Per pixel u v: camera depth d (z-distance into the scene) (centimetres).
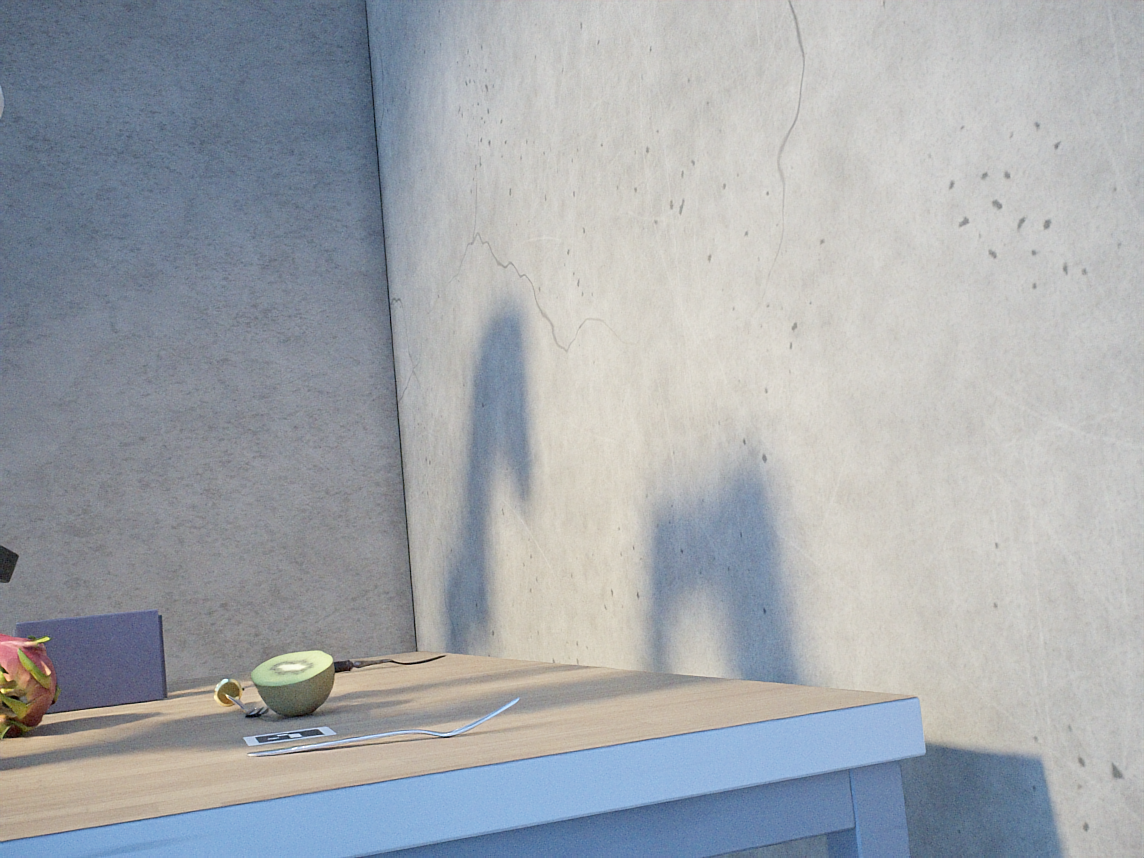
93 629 115.6
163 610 184.9
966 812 73.6
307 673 86.9
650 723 65.4
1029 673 68.1
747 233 94.4
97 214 189.3
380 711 86.0
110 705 115.3
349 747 67.8
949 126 72.1
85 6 193.0
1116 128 60.6
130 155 192.3
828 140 83.7
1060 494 65.2
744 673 98.1
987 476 70.5
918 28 74.3
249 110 200.0
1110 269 61.4
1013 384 68.2
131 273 189.9
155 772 65.2
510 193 145.1
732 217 96.4
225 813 52.2
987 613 71.0
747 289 94.8
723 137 97.1
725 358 98.5
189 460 189.2
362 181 205.1
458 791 56.0
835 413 84.4
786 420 90.4
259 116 200.4
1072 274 63.7
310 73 204.5
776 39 89.2
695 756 60.6
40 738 90.6
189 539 187.6
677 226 105.3
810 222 86.2
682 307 105.1
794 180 87.9
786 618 91.7
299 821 53.3
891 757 64.7
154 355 189.5
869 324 80.3
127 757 73.3
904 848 65.3
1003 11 67.5
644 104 110.2
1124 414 61.0
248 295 195.8
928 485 75.5
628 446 117.0
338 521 195.9
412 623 197.9
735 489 98.0
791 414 89.7
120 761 71.6
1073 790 65.4
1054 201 64.7
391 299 202.9
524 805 57.0
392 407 201.6
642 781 59.4
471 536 166.6
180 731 85.7
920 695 77.2
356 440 198.7
